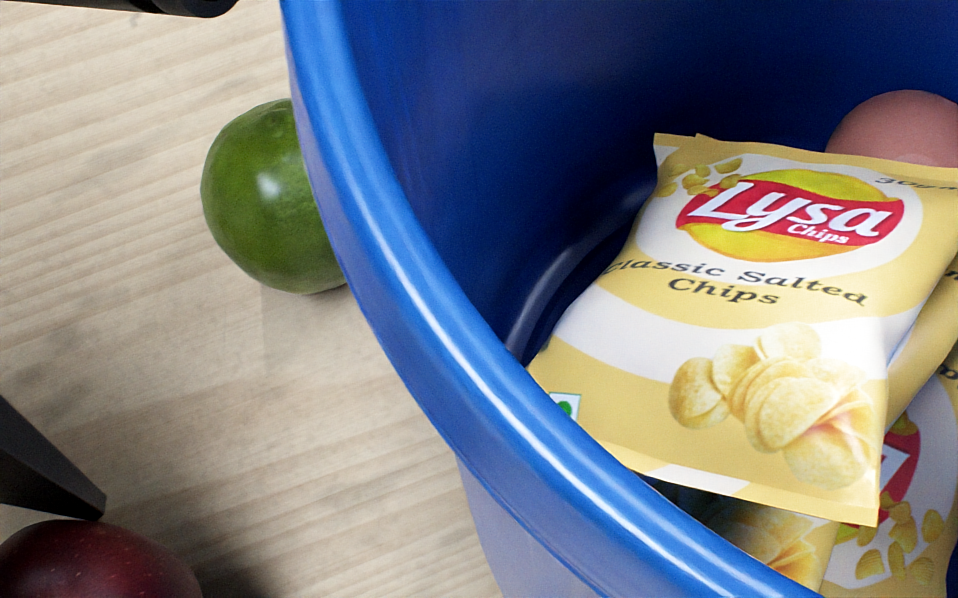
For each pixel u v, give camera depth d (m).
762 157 0.504
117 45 0.626
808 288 0.425
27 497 0.466
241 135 0.529
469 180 0.447
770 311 0.421
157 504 0.551
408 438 0.557
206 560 0.542
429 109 0.373
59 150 0.608
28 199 0.600
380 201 0.217
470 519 0.545
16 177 0.604
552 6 0.436
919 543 0.488
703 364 0.416
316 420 0.561
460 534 0.543
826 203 0.469
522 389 0.206
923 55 0.522
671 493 0.464
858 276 0.429
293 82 0.233
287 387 0.566
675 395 0.417
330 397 0.564
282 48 0.622
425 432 0.558
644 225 0.478
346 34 0.232
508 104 0.453
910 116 0.500
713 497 0.457
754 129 0.581
